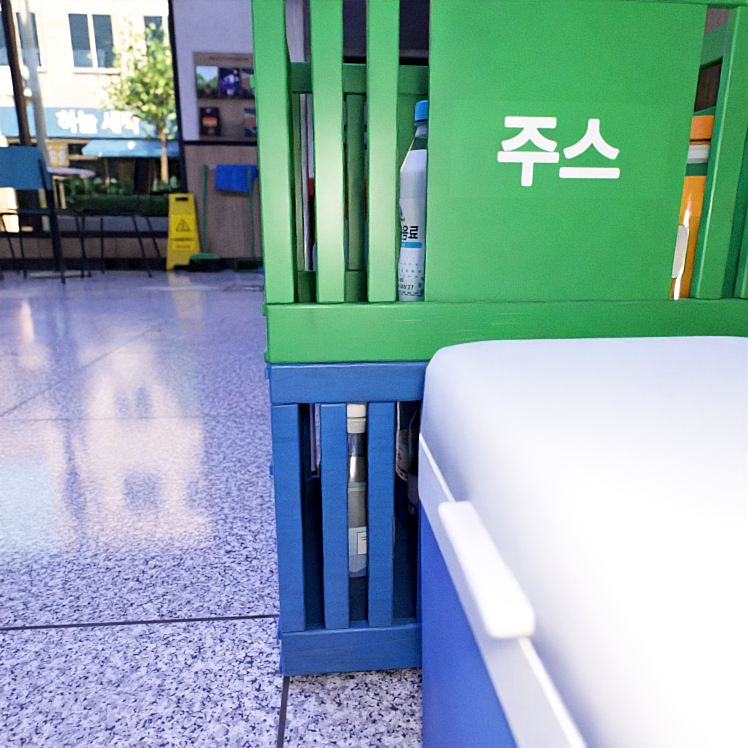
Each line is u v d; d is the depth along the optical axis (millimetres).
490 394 230
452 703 272
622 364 276
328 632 460
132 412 1150
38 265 4630
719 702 91
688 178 441
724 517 131
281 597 449
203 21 4285
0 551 661
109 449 961
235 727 430
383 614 462
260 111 359
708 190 403
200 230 4659
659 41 373
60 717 439
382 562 450
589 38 369
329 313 394
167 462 909
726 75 383
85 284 3584
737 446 174
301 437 645
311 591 571
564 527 145
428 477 300
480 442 212
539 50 368
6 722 434
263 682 473
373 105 365
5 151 3418
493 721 203
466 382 252
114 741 418
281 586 447
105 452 948
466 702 243
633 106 382
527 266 402
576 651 134
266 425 1078
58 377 1410
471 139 377
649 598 111
